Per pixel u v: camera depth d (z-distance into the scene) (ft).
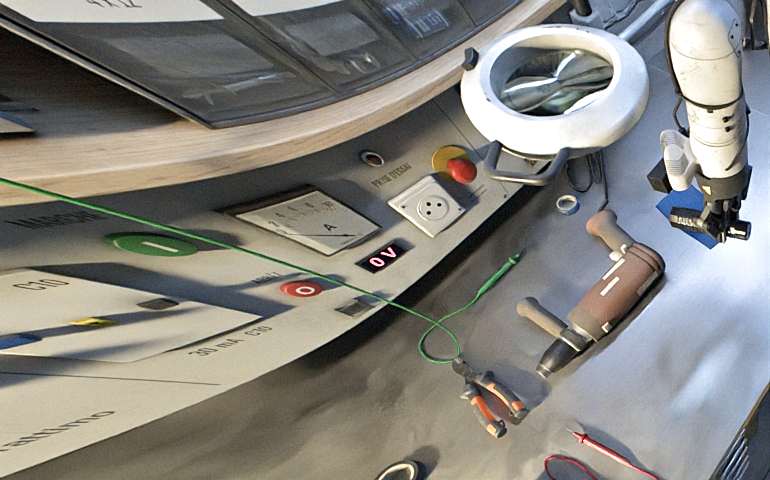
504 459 2.340
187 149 1.758
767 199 3.086
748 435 4.269
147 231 1.923
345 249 2.201
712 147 1.690
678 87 1.489
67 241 1.885
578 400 2.475
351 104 1.907
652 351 2.599
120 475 2.394
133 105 1.809
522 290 2.780
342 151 2.047
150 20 1.701
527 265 2.859
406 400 2.482
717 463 2.324
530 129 1.354
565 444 2.372
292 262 2.118
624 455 2.346
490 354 2.596
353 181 2.106
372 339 2.641
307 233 2.073
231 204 1.963
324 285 2.222
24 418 2.084
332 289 2.249
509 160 2.644
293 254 2.107
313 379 2.543
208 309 2.064
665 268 2.847
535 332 2.655
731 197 1.964
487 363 2.572
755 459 5.115
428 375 2.542
